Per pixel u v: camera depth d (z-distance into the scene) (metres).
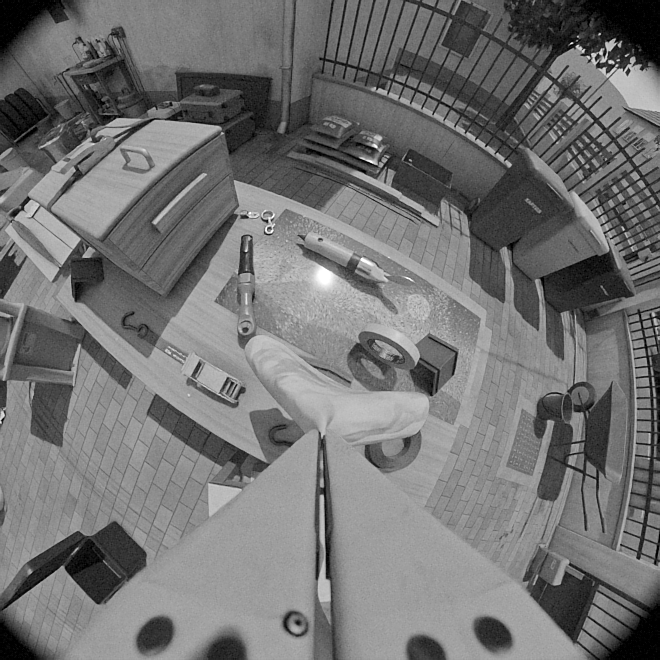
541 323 1.608
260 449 0.392
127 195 0.212
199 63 1.049
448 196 1.782
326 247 0.468
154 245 0.309
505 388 1.359
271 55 0.954
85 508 0.733
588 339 1.726
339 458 0.079
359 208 1.532
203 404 0.396
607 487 0.883
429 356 0.445
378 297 0.503
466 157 1.454
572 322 1.759
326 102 1.523
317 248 0.477
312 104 1.586
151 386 0.384
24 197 0.898
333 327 0.470
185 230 0.366
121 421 0.951
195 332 0.427
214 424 0.390
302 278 0.487
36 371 0.643
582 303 1.365
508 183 1.148
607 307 1.508
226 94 1.118
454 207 1.744
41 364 0.706
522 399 1.363
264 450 0.393
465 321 0.527
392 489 0.052
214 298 0.450
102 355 1.015
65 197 0.197
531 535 1.072
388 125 1.543
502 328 1.483
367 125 1.631
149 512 0.841
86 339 1.012
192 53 0.951
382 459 0.394
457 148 1.425
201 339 0.425
